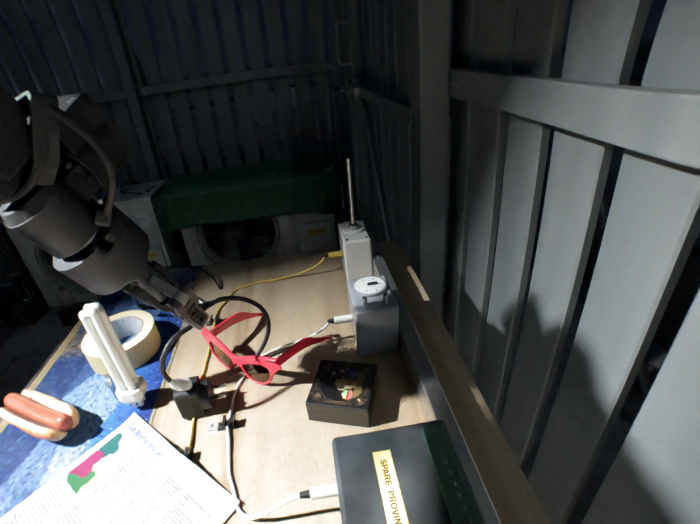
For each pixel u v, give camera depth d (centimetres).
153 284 34.9
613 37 35.1
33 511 37.4
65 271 30.0
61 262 30.9
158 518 35.8
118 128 31.5
